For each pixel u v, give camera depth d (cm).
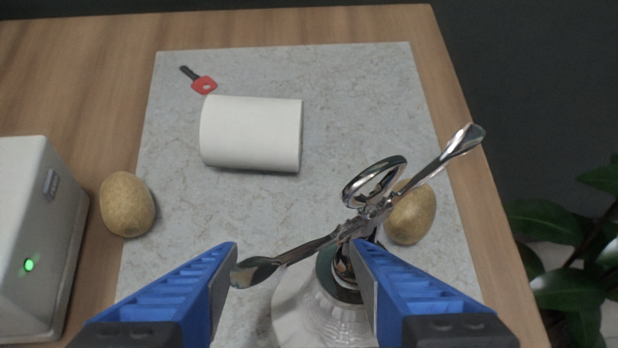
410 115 45.6
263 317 34.2
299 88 47.5
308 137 43.9
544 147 89.6
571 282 73.4
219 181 41.0
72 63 49.5
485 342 9.8
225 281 16.8
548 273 74.2
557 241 71.0
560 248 121.8
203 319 13.2
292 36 52.3
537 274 86.9
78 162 42.1
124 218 34.5
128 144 43.3
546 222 73.5
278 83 47.9
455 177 41.6
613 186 62.3
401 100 46.7
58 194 33.5
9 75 48.4
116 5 57.9
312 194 40.3
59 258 33.1
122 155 42.6
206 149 37.7
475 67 71.1
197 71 48.8
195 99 46.5
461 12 62.6
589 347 75.5
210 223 38.6
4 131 44.0
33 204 30.0
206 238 37.8
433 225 38.7
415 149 43.2
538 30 65.9
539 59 70.6
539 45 68.3
